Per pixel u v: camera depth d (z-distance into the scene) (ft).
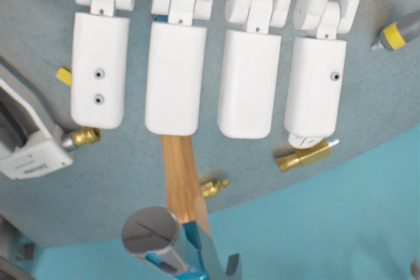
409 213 1.470
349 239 1.440
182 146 0.622
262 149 1.614
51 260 1.478
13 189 1.300
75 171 1.363
